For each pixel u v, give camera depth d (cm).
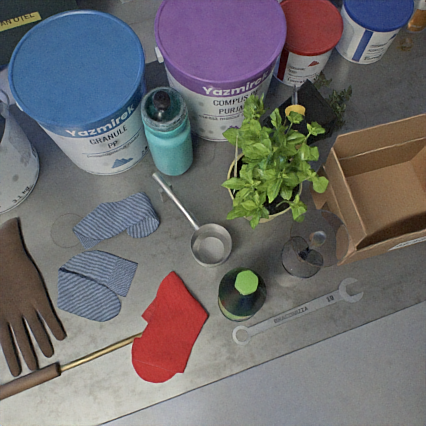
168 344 67.3
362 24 74.4
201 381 66.9
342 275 71.9
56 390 66.4
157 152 67.6
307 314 70.0
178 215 75.1
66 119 58.3
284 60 76.8
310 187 75.7
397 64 84.6
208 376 67.1
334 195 65.6
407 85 83.1
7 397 64.8
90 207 75.5
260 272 72.0
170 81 69.0
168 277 70.5
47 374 65.2
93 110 58.7
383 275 71.9
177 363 66.2
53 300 70.6
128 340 67.7
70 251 73.1
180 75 62.5
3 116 61.9
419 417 143.0
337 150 63.8
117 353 68.1
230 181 57.0
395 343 150.3
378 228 73.8
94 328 69.3
